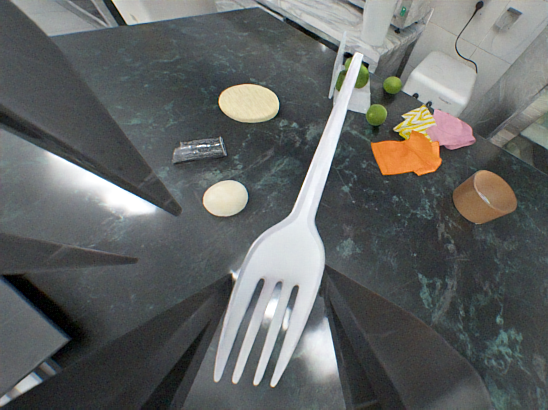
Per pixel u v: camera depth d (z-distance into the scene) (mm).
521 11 1001
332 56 786
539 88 727
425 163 573
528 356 360
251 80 578
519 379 336
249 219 363
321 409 257
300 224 111
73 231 290
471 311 378
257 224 362
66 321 242
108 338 243
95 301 257
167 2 1244
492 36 1203
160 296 276
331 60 767
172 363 54
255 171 420
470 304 385
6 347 200
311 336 295
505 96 1005
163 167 374
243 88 528
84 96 56
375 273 370
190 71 533
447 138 648
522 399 321
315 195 118
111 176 65
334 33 874
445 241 449
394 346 51
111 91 435
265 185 409
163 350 50
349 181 471
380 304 69
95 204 314
